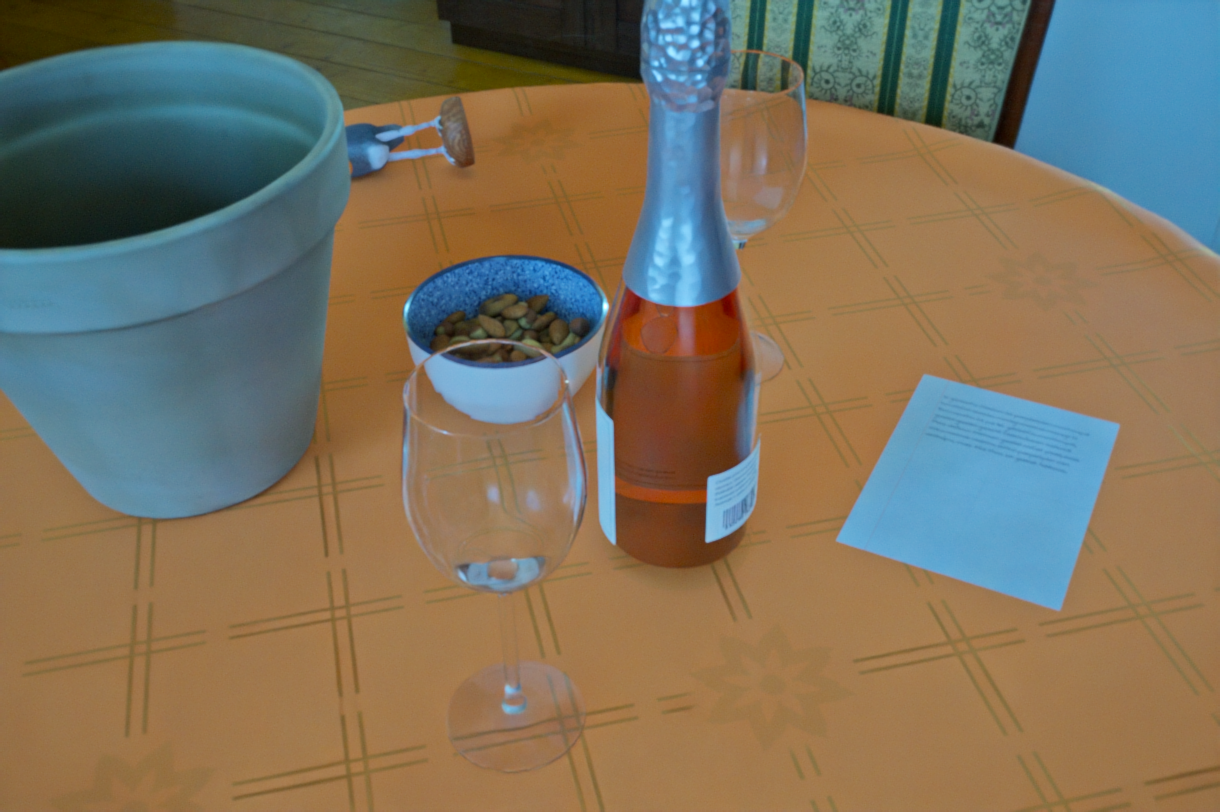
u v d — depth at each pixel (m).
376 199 1.096
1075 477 0.810
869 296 0.972
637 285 0.645
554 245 1.035
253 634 0.718
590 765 0.648
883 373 0.897
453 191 1.105
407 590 0.743
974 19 1.521
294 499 0.804
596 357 0.838
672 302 0.638
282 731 0.667
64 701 0.684
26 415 0.739
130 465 0.743
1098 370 0.896
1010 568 0.749
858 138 1.168
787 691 0.682
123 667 0.701
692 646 0.707
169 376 0.692
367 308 0.968
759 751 0.653
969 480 0.809
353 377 0.902
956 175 1.114
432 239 1.044
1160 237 1.021
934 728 0.662
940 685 0.684
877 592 0.737
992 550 0.761
